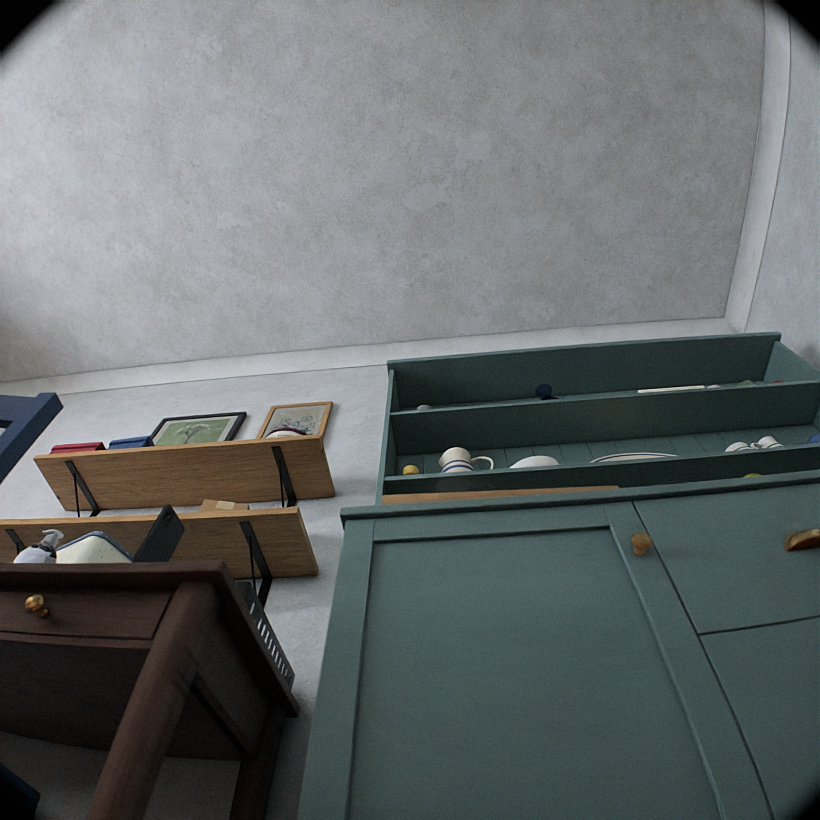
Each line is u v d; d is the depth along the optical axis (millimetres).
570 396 1950
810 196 1729
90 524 1249
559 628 672
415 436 1674
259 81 1824
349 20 1706
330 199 2088
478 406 1615
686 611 664
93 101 1833
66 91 1800
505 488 1348
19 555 855
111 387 2540
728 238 2145
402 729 576
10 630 684
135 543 1286
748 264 2184
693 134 1905
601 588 721
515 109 1882
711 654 599
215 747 849
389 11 1690
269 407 2187
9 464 679
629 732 540
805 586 660
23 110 1824
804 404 1587
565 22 1697
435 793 509
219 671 755
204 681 704
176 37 1717
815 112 1586
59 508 1701
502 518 855
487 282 2290
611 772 505
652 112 1867
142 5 1636
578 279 2276
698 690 562
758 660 580
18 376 2581
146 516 1247
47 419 766
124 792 476
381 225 2149
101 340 2461
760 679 559
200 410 2228
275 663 897
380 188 2062
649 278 2265
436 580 765
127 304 2352
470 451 1705
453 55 1776
